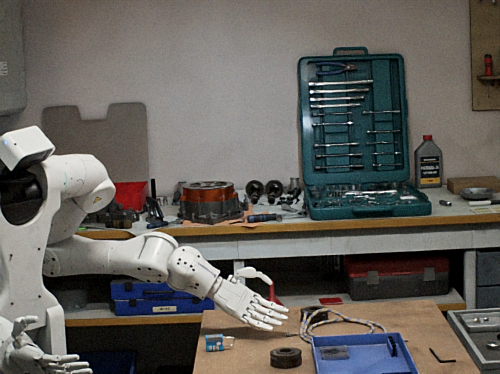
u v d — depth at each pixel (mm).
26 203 2154
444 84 4426
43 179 2186
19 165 2092
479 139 4462
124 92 4431
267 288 4209
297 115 4446
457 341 2273
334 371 2110
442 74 4420
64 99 4435
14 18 4130
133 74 4419
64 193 2223
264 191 4370
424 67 4415
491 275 3815
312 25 4389
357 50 4405
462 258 4090
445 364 2123
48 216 2195
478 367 2236
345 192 4128
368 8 4378
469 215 3742
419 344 2268
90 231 3753
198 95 4433
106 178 2327
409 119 4449
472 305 3854
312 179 4315
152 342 4538
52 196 2193
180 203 3901
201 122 4450
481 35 4377
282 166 4479
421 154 4365
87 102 4437
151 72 4418
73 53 4405
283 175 4485
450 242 3796
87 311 3961
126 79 4423
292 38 4397
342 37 4396
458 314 2606
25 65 4413
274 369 2150
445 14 4381
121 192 4183
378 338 2269
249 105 4440
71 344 4539
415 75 4420
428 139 4367
